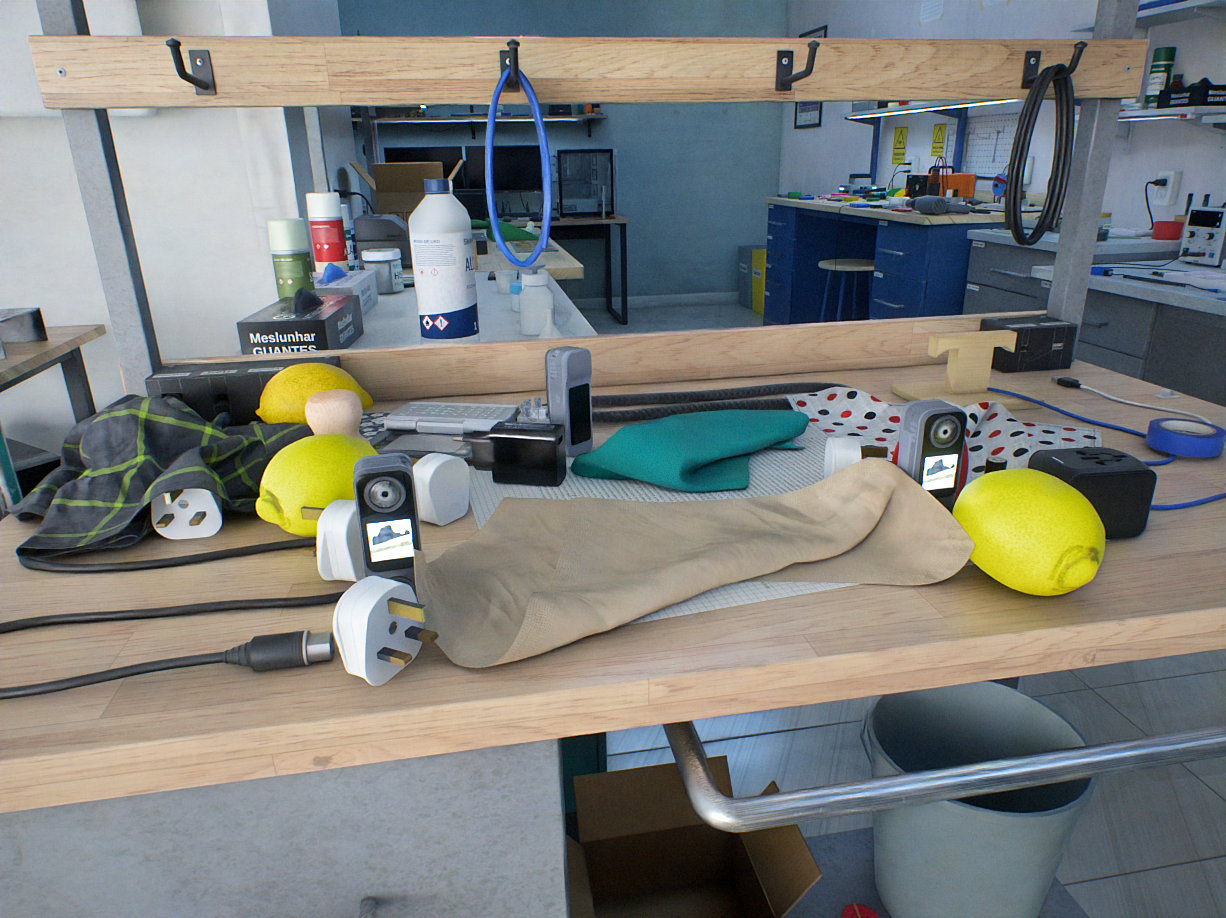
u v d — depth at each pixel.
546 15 5.726
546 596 0.460
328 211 1.620
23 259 2.363
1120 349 2.213
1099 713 1.746
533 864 0.493
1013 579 0.484
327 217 1.623
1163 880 1.346
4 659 0.458
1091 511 0.474
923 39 0.860
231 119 2.336
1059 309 1.022
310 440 0.586
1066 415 0.829
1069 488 0.484
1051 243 2.684
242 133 1.827
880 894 1.128
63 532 0.586
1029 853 0.954
